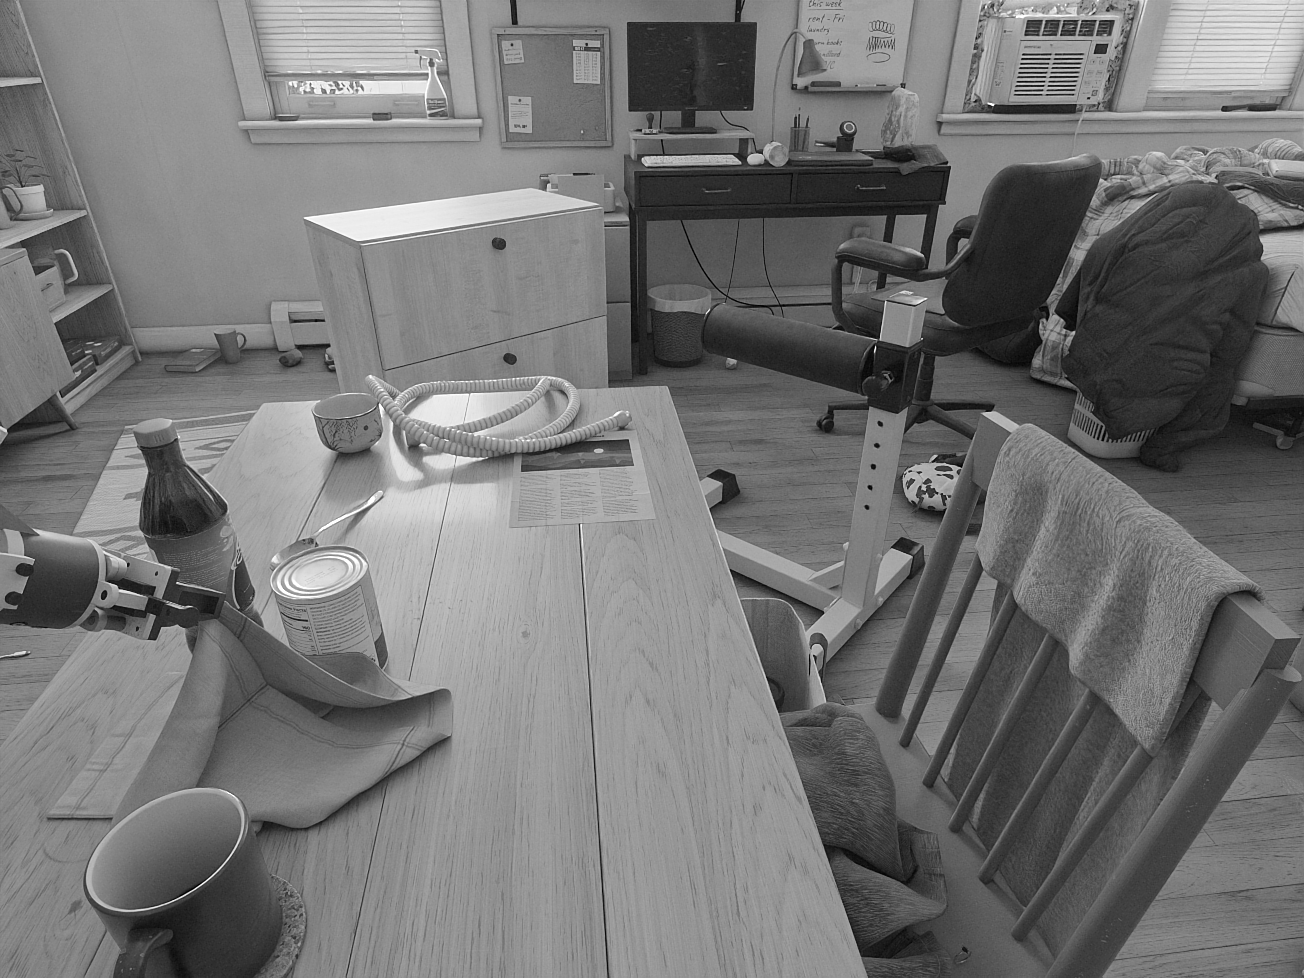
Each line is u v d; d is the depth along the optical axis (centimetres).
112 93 301.4
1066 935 81.2
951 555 91.4
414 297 223.0
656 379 324.1
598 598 78.8
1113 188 290.5
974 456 85.8
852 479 251.9
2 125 291.8
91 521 227.2
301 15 297.6
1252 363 248.2
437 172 328.1
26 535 44.8
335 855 54.2
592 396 122.3
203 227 328.5
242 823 44.6
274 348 355.3
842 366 159.9
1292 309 237.9
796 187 296.1
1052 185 203.7
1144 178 282.5
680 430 112.0
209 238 330.9
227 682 58.7
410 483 98.8
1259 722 55.0
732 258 360.1
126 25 291.3
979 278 214.4
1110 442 260.7
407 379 231.3
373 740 61.8
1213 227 225.3
